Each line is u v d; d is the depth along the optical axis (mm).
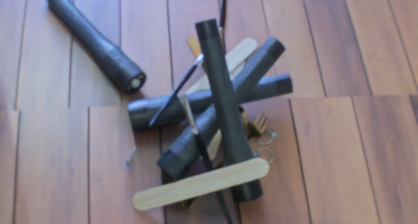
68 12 698
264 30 741
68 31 715
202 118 618
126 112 665
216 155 648
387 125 687
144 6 744
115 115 662
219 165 632
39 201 602
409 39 759
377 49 744
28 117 650
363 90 710
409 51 748
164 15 740
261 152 655
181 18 739
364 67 729
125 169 630
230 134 592
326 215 623
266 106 685
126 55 671
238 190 595
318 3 774
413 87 720
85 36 684
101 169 627
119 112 664
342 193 638
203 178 596
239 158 591
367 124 686
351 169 654
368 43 748
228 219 597
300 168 649
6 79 673
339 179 646
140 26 727
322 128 677
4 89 666
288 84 659
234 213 616
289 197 630
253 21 747
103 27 722
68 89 673
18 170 617
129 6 742
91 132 648
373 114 693
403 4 790
